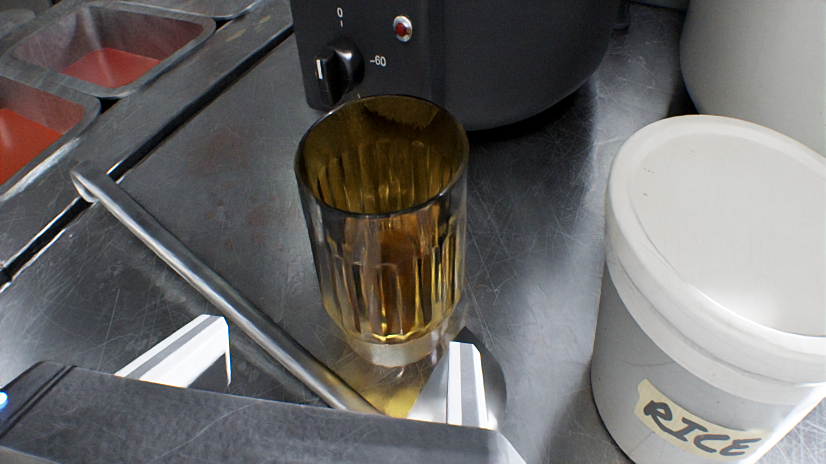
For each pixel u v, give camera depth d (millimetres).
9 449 65
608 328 208
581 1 325
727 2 301
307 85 364
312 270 317
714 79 323
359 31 315
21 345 290
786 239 166
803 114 255
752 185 187
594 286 293
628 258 171
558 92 369
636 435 209
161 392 82
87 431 71
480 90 346
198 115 457
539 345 269
